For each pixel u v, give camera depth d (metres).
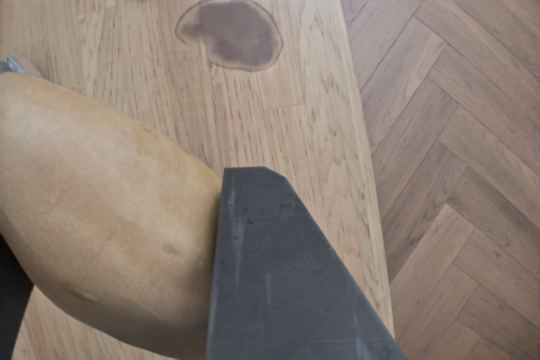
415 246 1.417
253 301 0.084
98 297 0.097
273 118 0.447
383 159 1.392
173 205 0.106
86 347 0.442
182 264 0.106
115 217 0.095
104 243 0.094
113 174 0.094
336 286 0.086
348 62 0.451
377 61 1.374
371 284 0.466
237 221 0.101
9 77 0.089
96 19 0.425
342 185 0.457
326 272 0.089
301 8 0.444
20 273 0.112
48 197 0.087
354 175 0.458
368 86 1.375
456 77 1.400
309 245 0.094
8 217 0.086
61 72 0.425
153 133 0.108
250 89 0.444
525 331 1.481
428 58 1.388
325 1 0.445
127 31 0.429
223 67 0.440
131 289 0.099
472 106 1.410
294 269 0.090
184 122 0.440
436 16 1.383
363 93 1.375
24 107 0.085
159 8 0.431
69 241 0.090
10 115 0.084
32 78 0.091
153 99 0.436
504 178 1.435
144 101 0.435
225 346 0.076
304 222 0.100
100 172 0.092
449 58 1.395
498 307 1.461
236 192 0.108
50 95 0.090
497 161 1.429
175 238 0.104
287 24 0.443
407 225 1.411
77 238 0.091
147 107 0.436
